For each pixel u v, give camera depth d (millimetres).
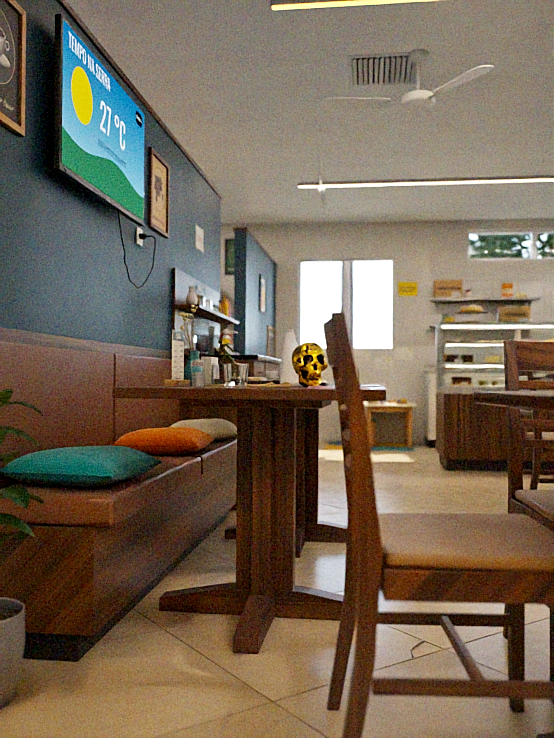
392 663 1958
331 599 2302
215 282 5493
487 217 8602
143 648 2053
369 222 8902
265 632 2144
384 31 4030
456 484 5337
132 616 2328
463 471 6104
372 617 1296
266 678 1854
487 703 1718
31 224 2505
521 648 1670
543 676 1879
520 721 1629
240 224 9086
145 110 3765
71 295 2844
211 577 2792
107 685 1804
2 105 2287
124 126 3216
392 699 1737
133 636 2148
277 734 1561
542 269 8631
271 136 5786
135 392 2037
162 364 3713
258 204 8040
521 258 8736
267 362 4880
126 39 4147
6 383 2121
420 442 8791
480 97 4960
